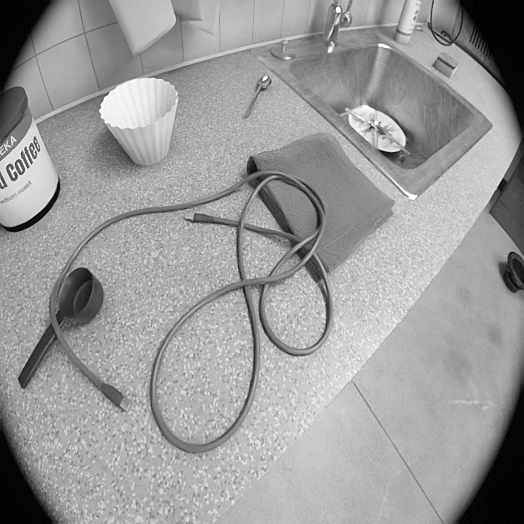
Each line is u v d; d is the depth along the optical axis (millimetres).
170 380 249
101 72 471
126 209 348
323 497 942
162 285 298
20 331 253
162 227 338
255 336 272
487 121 610
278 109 502
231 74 560
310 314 295
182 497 203
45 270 292
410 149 794
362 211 363
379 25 878
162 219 345
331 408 1108
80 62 435
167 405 238
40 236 315
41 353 233
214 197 365
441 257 355
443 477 979
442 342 1295
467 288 1482
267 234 347
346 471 991
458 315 1383
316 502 933
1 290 272
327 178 394
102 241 320
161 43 511
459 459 1014
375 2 799
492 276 1549
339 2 631
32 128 288
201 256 321
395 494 951
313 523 897
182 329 275
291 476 973
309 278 319
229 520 885
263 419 239
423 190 420
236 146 433
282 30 669
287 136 460
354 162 441
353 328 291
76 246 313
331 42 691
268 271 319
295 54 629
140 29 372
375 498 944
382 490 959
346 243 337
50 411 221
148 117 418
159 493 203
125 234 328
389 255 347
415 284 328
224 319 284
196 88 519
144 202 357
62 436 212
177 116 464
